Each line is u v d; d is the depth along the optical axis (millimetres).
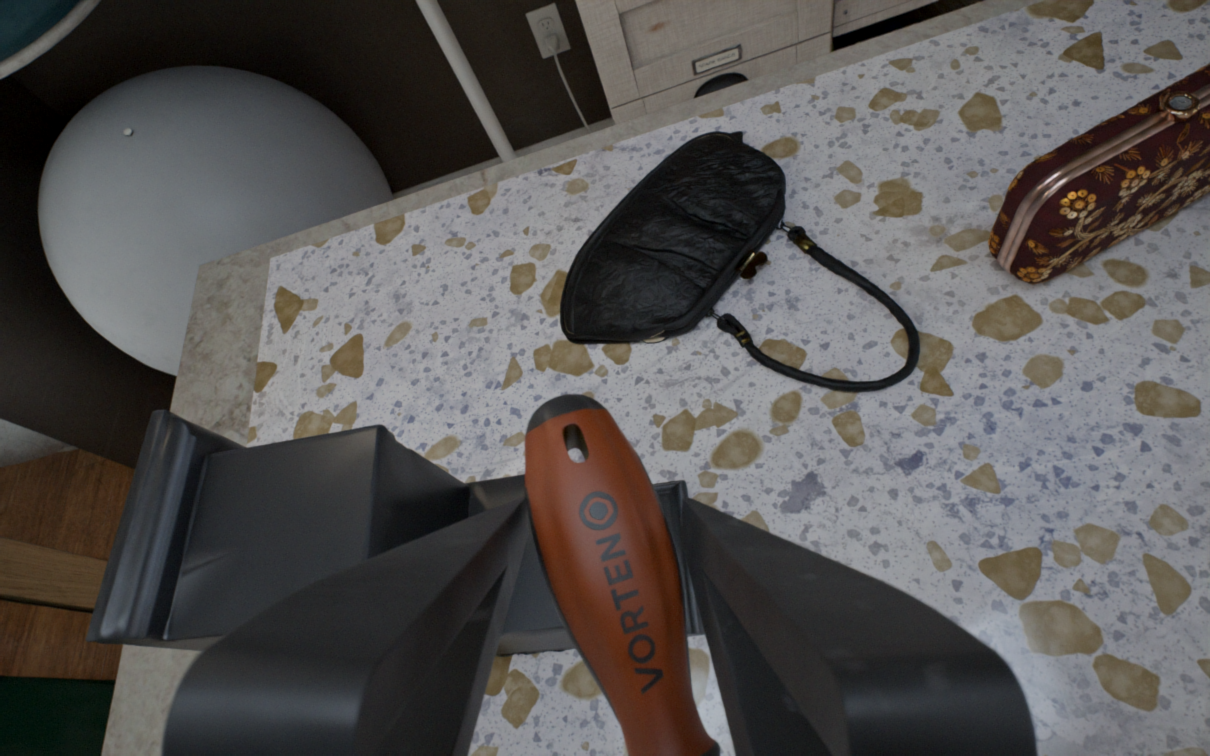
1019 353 460
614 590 119
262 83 1228
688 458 486
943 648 72
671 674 118
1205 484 395
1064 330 459
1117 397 430
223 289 713
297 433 593
